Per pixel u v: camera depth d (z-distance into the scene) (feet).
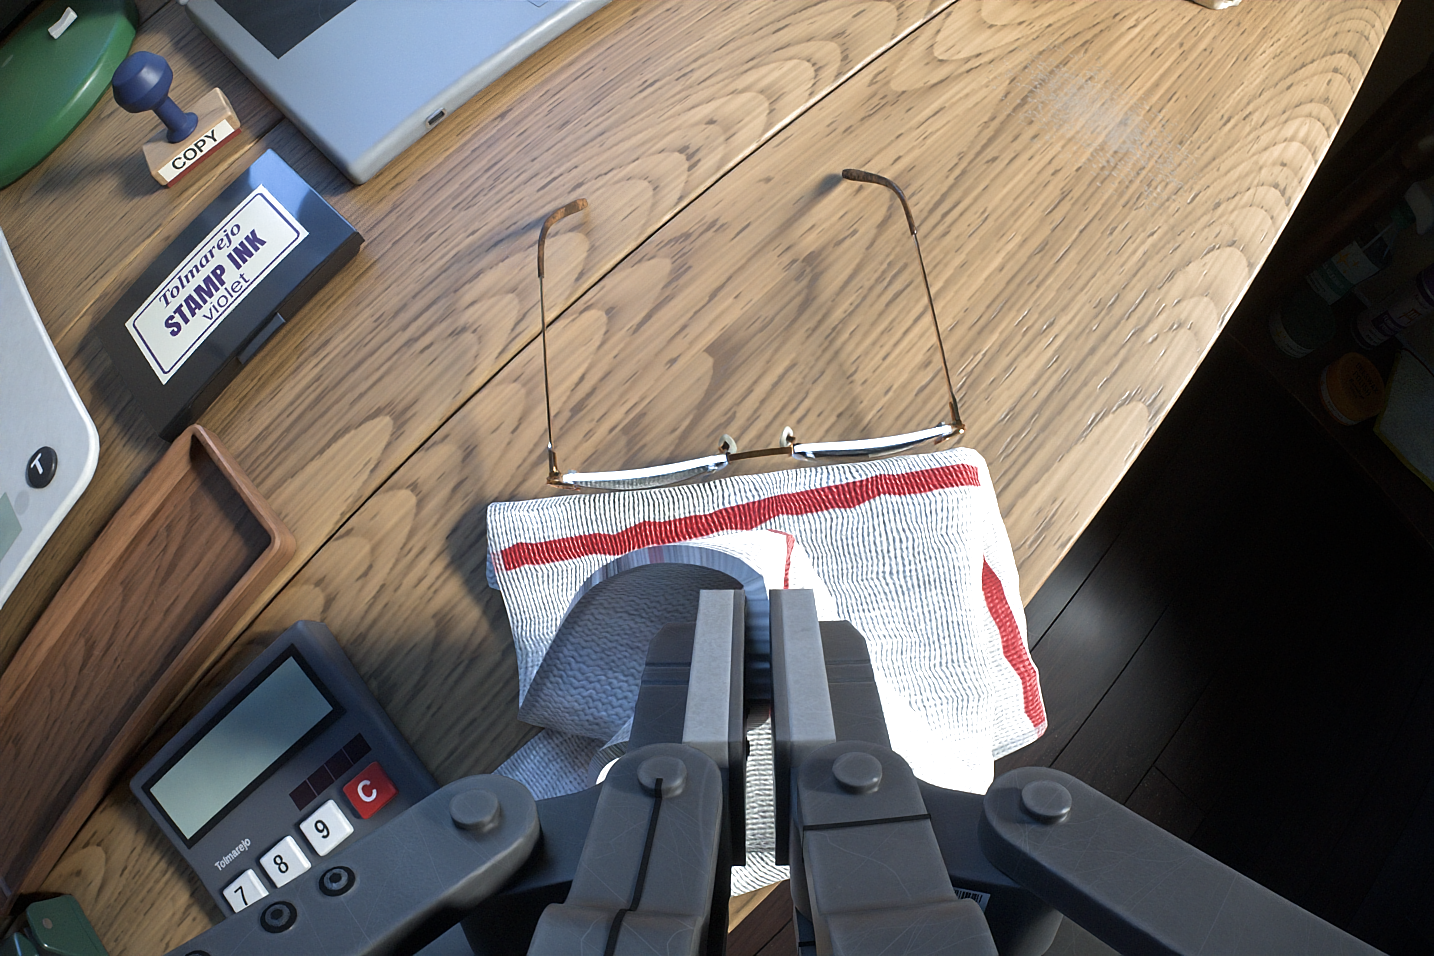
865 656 0.325
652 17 1.005
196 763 0.655
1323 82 1.018
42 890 0.646
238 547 0.770
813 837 0.208
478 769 0.722
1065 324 0.865
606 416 0.828
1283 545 3.268
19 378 0.784
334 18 0.958
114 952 0.633
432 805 0.218
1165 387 0.843
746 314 0.863
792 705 0.275
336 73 0.921
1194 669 3.108
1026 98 0.967
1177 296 0.880
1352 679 3.070
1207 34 1.032
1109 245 0.899
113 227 0.919
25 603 0.755
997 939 0.213
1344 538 3.276
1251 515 3.312
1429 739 2.959
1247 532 3.288
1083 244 0.898
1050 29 1.013
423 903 0.181
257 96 0.982
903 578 0.707
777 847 0.277
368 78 0.916
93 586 0.751
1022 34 1.007
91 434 0.763
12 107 0.926
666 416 0.828
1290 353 2.803
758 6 1.012
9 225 0.934
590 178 0.919
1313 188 2.688
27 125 0.922
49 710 0.705
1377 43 1.070
